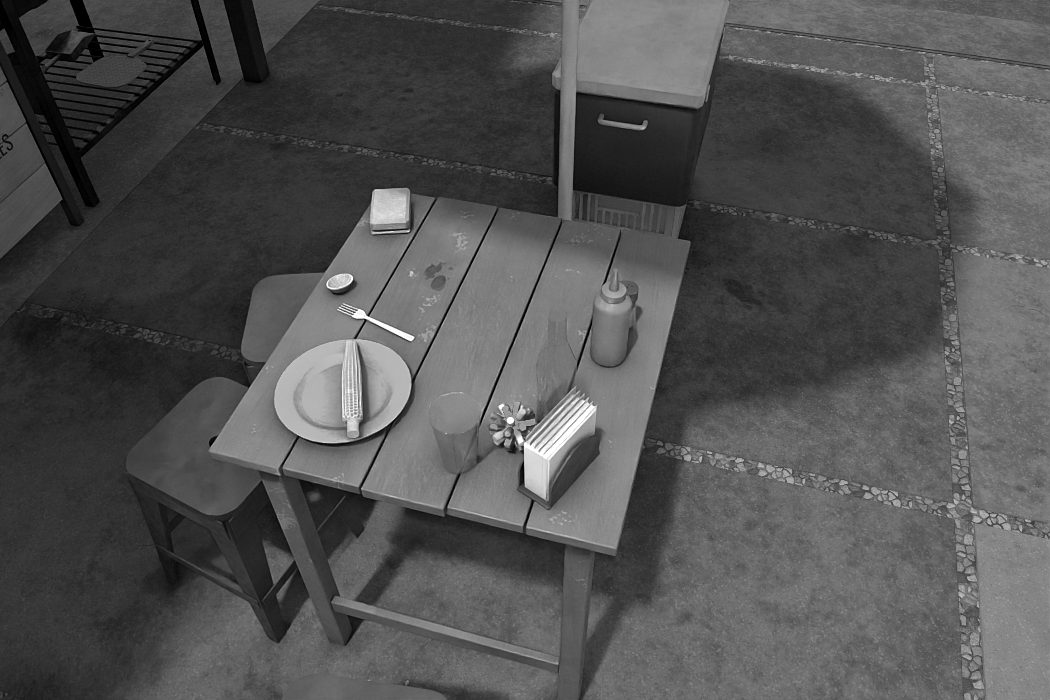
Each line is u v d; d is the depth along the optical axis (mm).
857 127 3229
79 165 2844
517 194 2965
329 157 3134
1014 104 3336
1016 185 2974
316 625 1901
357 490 1275
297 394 1378
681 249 1623
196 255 2769
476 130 3241
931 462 2178
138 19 3927
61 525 2082
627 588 1954
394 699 1350
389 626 1726
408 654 1853
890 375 2380
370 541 2045
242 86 3492
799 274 2669
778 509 2090
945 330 2500
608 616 1908
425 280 1573
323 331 1487
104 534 2064
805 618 1896
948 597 1923
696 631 1880
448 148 3162
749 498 2113
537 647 1861
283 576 1811
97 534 2064
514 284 1562
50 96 2661
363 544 2040
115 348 2490
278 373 1422
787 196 2941
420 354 1447
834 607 1913
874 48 3647
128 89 3494
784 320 2532
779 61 3576
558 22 3831
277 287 2009
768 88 3426
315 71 3564
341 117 3318
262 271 2711
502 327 1488
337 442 1301
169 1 4049
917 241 2775
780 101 3359
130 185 3037
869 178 3008
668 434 2251
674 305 1520
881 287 2625
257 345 1882
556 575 1978
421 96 3414
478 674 1822
